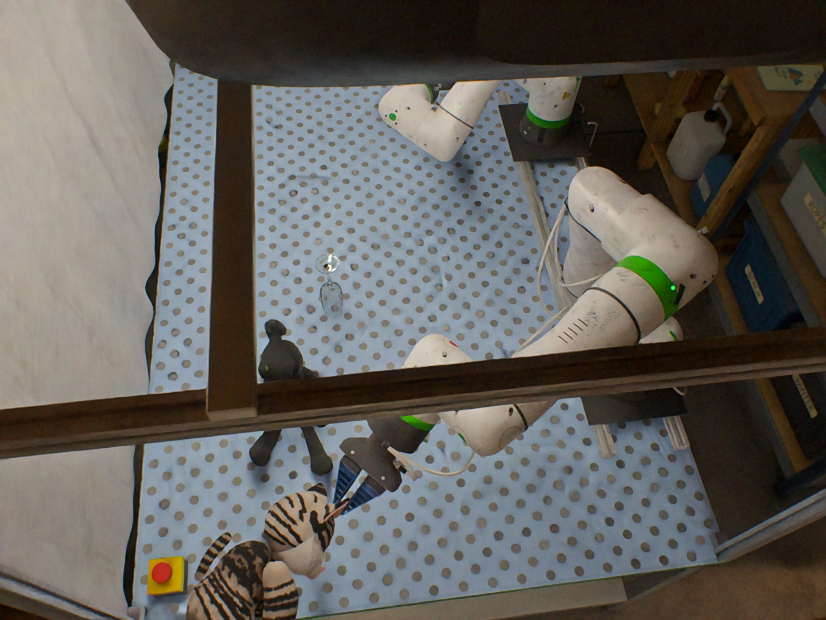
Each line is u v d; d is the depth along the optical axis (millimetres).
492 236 1940
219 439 1597
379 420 1105
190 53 422
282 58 406
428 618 1927
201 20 395
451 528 1502
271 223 1944
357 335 1756
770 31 371
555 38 359
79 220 1344
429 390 526
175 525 1490
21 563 1007
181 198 1984
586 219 1190
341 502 1159
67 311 1239
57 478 1153
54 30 1329
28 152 1152
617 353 548
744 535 1364
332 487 1544
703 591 2208
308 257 1884
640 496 1552
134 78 1881
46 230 1207
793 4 357
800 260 2230
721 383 2611
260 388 523
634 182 3152
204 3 384
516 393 535
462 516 1517
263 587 1111
